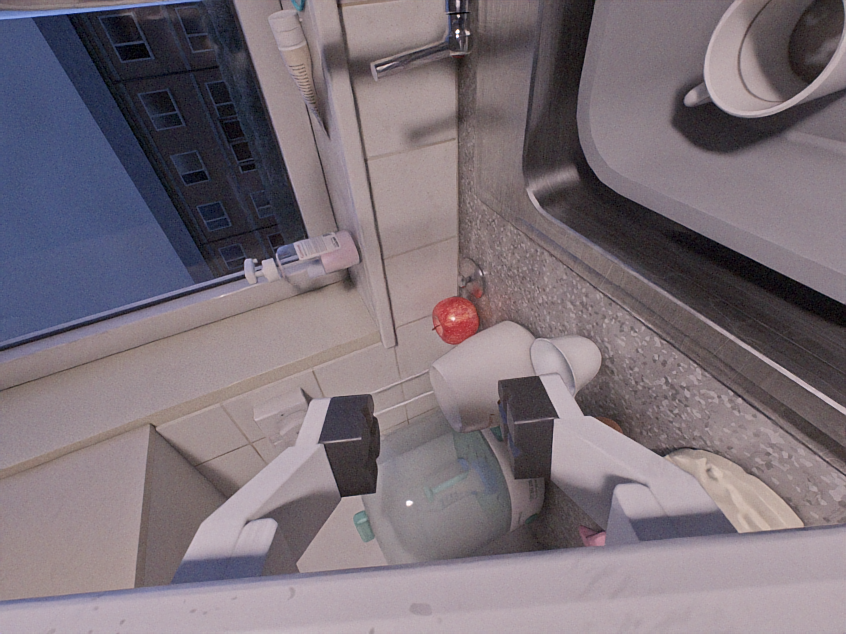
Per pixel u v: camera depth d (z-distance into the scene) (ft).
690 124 1.163
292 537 0.244
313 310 2.377
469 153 1.626
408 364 2.482
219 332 2.288
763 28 0.923
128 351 2.222
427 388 2.747
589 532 1.772
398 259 1.926
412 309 2.188
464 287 1.982
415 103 1.496
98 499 1.635
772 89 0.953
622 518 0.191
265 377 2.057
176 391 1.977
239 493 0.227
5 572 1.450
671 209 0.984
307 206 2.156
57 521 1.578
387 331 2.127
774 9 0.888
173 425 1.955
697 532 0.175
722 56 0.921
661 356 1.050
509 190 1.434
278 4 1.585
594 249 1.136
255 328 2.292
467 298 2.188
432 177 1.726
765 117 1.099
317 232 2.278
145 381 2.042
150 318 2.162
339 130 1.393
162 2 0.404
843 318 0.836
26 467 1.766
